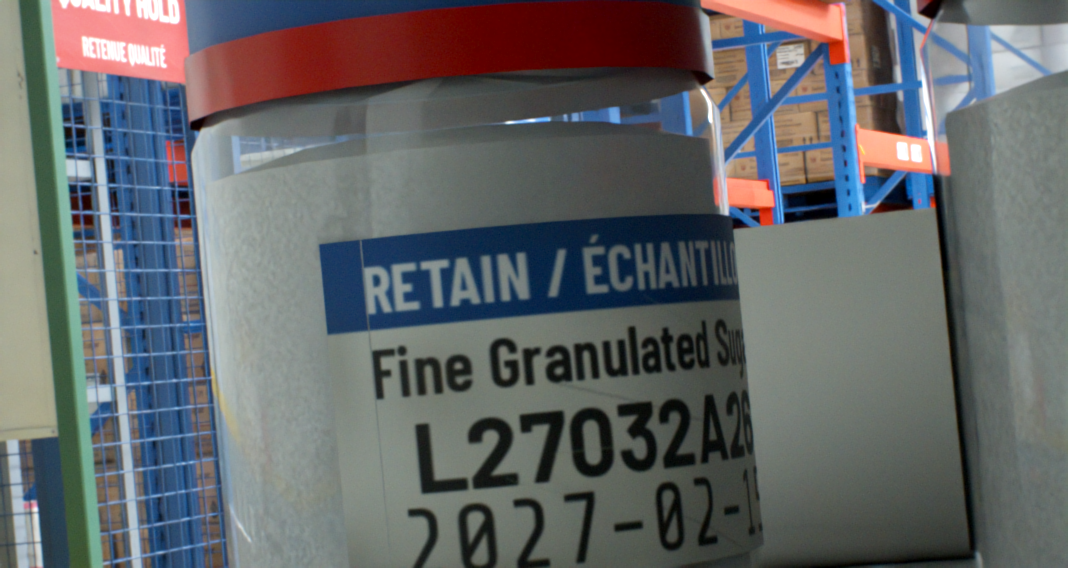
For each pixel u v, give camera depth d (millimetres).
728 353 341
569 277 323
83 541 4438
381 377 323
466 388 321
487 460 320
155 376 7434
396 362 322
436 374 321
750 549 341
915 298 467
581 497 322
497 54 323
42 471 4587
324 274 325
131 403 7475
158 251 7414
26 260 4485
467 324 321
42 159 4459
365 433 323
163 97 7772
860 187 9487
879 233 469
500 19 323
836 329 472
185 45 5090
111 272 5053
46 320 4468
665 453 329
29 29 4466
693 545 330
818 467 473
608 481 324
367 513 323
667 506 328
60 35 4671
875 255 469
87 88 5081
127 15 4896
